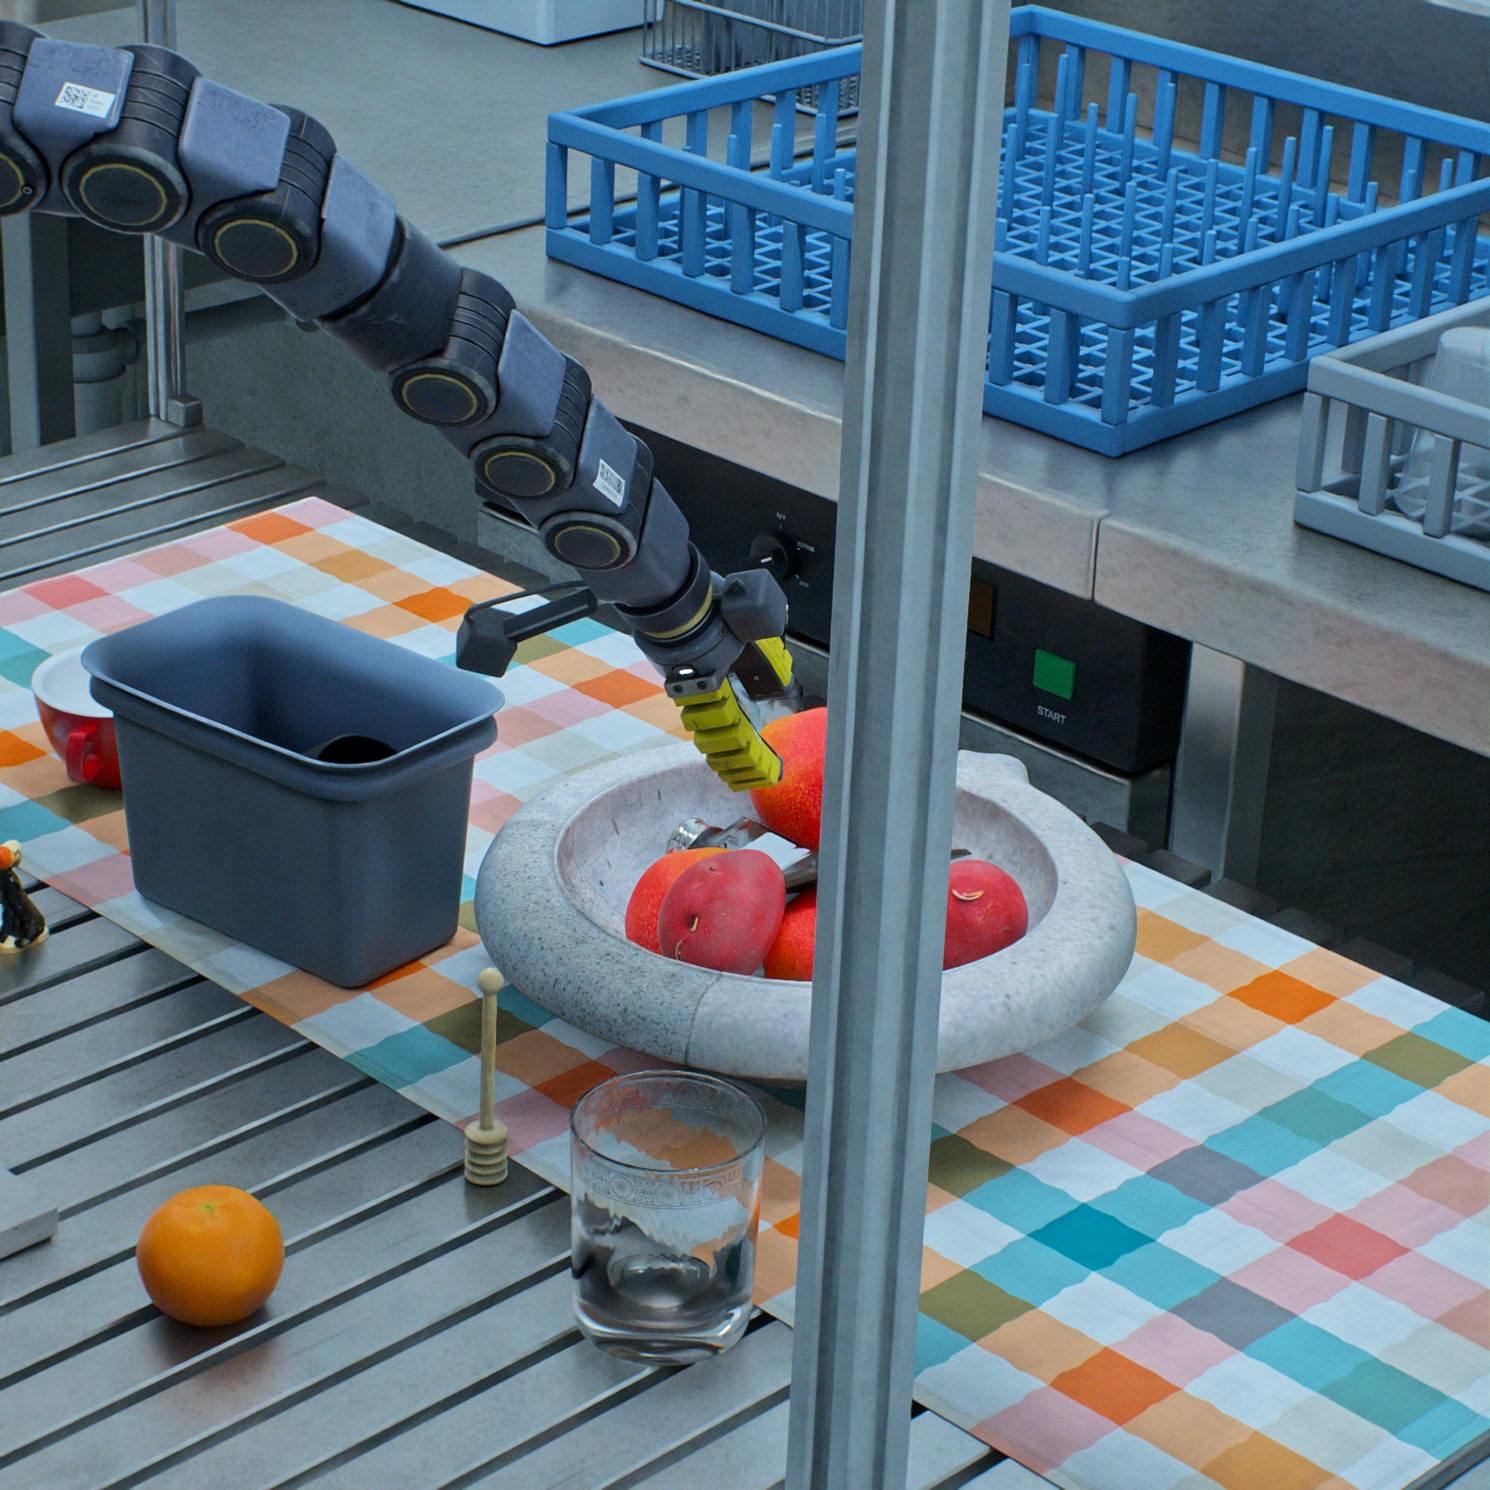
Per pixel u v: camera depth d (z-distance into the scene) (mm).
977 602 2264
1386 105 2558
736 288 2366
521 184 2640
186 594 2329
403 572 2375
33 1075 1789
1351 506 2066
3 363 3961
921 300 681
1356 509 2063
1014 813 1878
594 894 1860
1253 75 2632
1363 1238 1701
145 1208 1686
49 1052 1809
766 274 2443
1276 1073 1836
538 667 2248
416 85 2869
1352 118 2582
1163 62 2686
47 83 1421
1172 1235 1697
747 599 1650
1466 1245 1699
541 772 2115
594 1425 1548
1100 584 2091
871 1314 779
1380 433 2034
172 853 1921
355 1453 1535
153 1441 1526
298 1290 1631
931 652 722
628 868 1890
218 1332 1599
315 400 3733
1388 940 2511
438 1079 1799
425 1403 1558
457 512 3621
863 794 736
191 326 3536
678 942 1720
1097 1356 1607
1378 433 2035
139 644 1931
